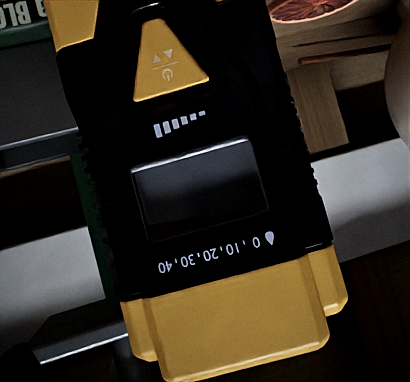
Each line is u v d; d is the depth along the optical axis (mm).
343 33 412
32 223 494
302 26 353
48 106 203
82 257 456
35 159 270
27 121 201
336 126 518
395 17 406
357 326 502
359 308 500
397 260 554
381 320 503
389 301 507
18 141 200
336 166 507
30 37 201
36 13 192
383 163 516
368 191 510
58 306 447
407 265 555
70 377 484
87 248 457
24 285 445
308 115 515
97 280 455
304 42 405
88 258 456
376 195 511
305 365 523
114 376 284
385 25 426
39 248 450
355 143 561
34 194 497
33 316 443
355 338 517
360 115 566
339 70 568
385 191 513
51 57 206
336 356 530
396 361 501
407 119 331
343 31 405
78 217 502
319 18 344
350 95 567
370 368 497
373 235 505
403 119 335
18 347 70
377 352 498
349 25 390
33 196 497
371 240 504
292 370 521
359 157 512
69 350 202
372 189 511
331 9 314
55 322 237
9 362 67
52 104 204
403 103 330
